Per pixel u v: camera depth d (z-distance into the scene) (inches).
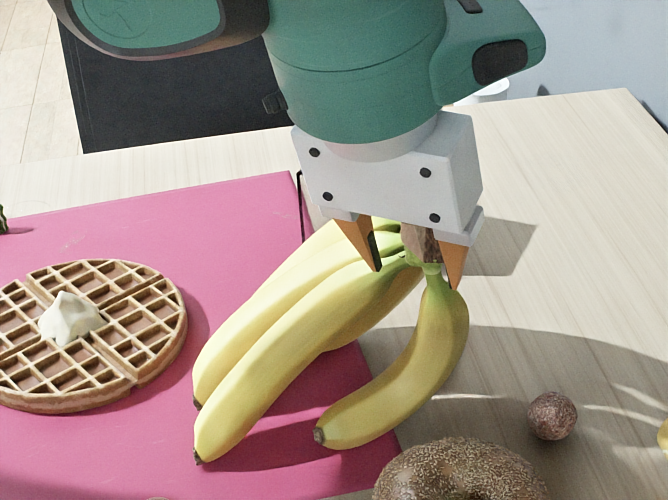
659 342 30.79
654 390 29.07
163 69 64.98
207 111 67.21
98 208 39.11
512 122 42.76
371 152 21.27
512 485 23.84
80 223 38.31
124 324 32.31
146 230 37.63
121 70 64.53
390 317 32.68
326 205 24.04
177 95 66.19
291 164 40.93
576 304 32.60
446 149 21.35
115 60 64.07
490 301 33.02
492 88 53.24
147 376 30.46
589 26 50.49
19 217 38.96
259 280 34.69
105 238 37.36
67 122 126.61
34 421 29.54
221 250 36.28
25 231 38.11
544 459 27.22
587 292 33.07
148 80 65.25
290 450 28.13
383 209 23.25
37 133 124.78
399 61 19.19
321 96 19.73
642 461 26.84
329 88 19.50
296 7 18.36
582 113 43.12
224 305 33.67
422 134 21.43
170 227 37.70
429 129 21.58
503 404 29.10
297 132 22.61
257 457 27.97
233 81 66.26
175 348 31.40
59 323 31.51
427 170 21.57
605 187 38.21
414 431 28.46
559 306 32.58
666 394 28.89
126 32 18.70
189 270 35.40
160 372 30.88
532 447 27.63
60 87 135.44
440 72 19.86
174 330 31.62
